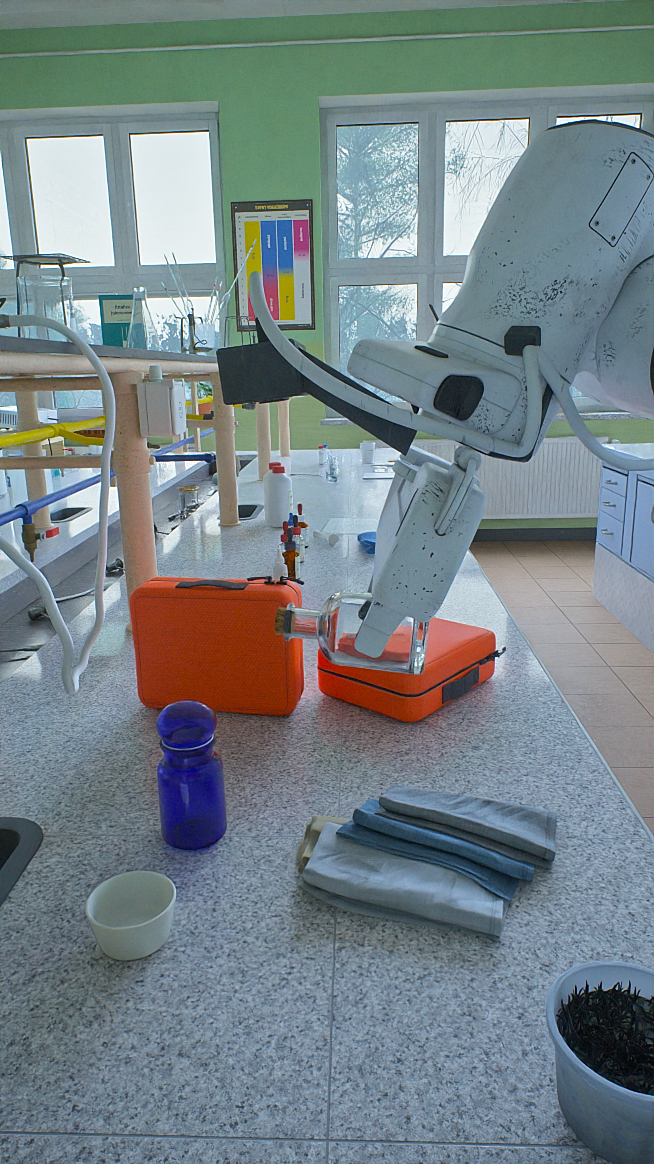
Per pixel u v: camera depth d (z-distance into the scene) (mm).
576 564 5192
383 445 5663
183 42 5140
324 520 2288
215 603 958
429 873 651
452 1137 445
